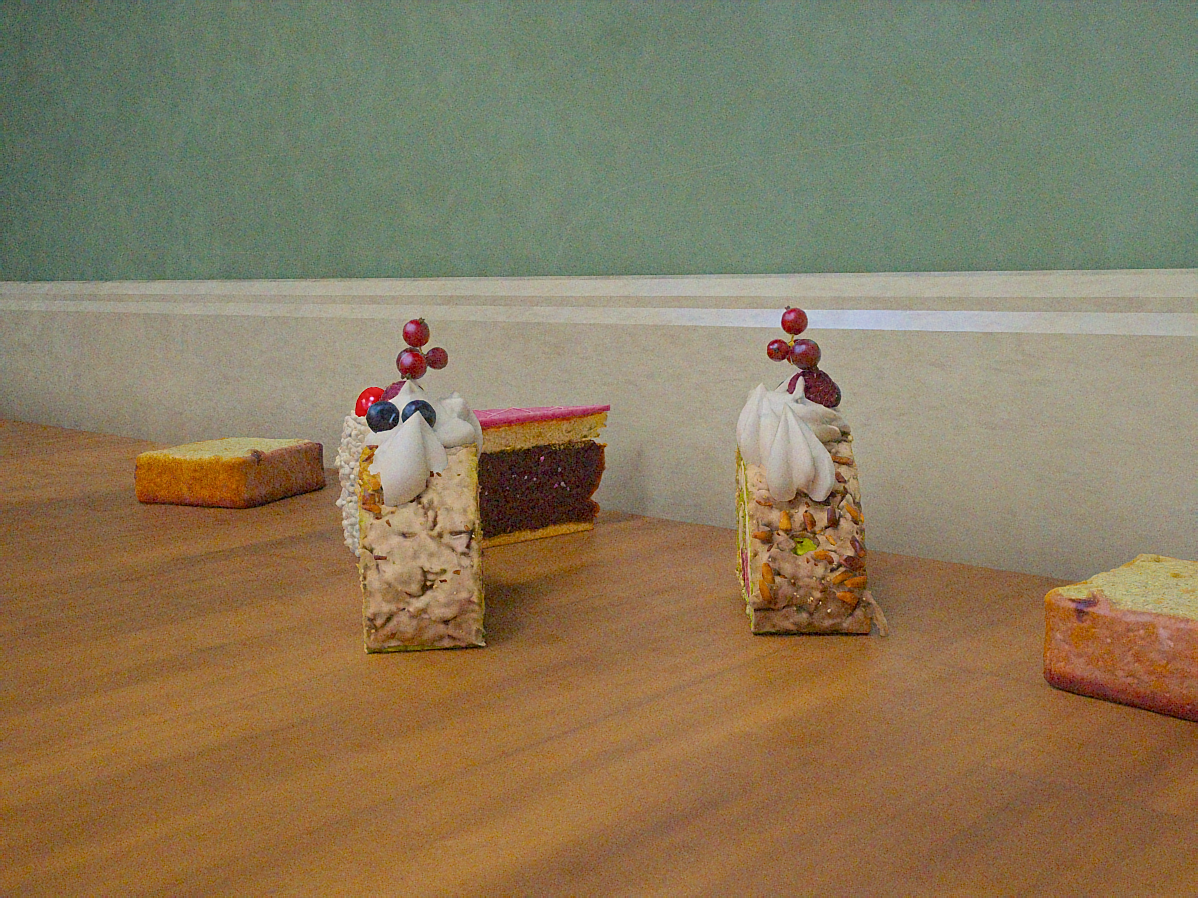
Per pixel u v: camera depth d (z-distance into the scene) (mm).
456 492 465
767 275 638
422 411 478
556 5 713
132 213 1047
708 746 369
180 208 997
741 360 639
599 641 472
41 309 1142
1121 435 518
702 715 394
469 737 381
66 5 1076
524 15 730
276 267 921
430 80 789
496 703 409
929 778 343
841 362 600
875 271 600
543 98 728
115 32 1029
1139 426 513
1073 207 535
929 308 570
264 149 914
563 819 324
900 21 577
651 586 547
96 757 374
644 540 635
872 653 450
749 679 426
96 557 630
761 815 324
